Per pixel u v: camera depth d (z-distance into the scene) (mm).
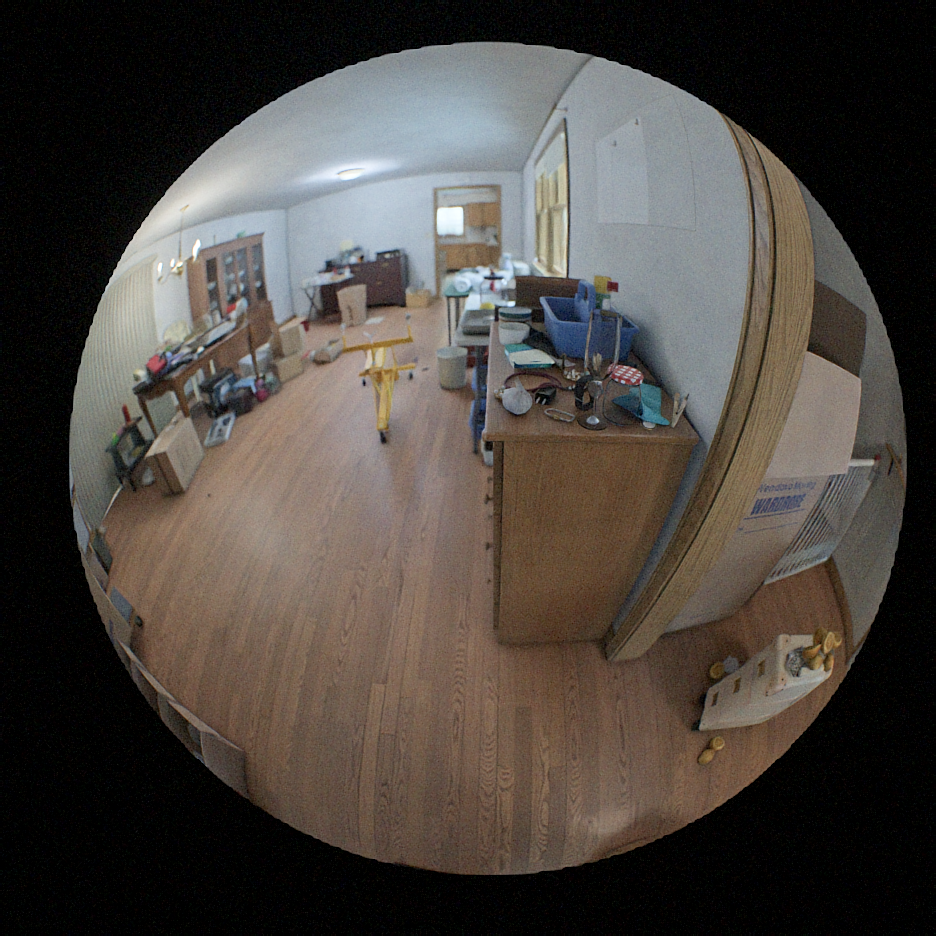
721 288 493
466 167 3878
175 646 894
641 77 252
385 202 4487
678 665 1032
